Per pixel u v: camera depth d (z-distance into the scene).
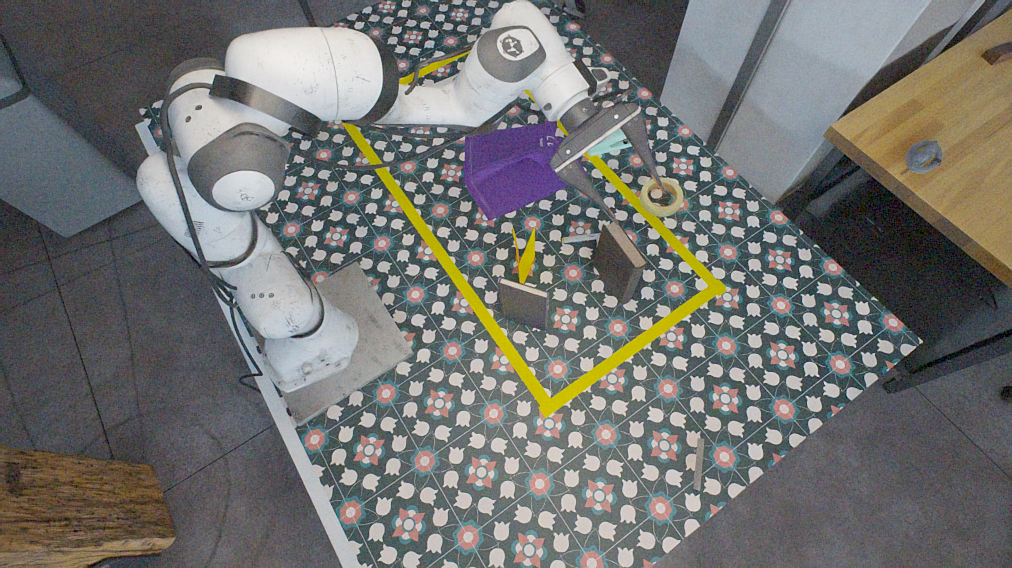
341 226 1.378
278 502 1.754
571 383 1.180
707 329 1.226
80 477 1.483
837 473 1.744
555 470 1.102
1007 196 1.306
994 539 1.651
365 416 1.162
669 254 1.314
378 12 1.731
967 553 1.637
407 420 1.155
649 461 1.104
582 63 0.808
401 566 1.034
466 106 0.814
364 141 1.498
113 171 2.116
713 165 1.428
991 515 1.680
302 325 0.890
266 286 0.856
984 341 1.497
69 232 2.195
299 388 1.176
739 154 2.105
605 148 1.447
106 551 1.467
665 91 2.286
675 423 1.136
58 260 2.181
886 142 1.388
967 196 1.309
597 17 2.719
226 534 1.717
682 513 1.060
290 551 1.690
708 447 1.113
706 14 1.875
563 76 0.790
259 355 1.230
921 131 1.400
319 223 1.384
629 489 1.082
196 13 2.815
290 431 1.156
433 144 1.487
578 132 0.826
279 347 1.122
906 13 1.339
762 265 1.294
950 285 1.822
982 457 1.754
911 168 1.342
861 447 1.777
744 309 1.245
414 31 1.688
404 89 0.780
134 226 2.243
